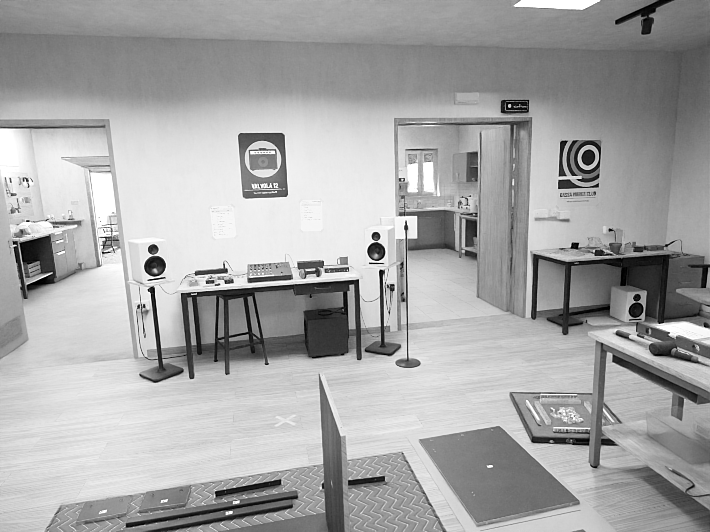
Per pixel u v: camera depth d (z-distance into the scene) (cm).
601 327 476.3
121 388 369.2
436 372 379.6
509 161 508.9
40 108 384.7
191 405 336.7
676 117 513.9
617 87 492.6
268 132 425.7
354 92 436.0
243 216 433.5
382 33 402.2
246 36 398.4
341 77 431.3
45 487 249.9
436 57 446.8
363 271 467.3
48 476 259.4
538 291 513.9
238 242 436.5
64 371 407.6
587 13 369.6
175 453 277.2
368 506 226.3
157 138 407.0
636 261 459.3
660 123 510.9
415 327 494.7
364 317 475.7
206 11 338.1
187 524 216.2
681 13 377.8
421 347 436.5
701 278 443.7
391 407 324.0
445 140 1046.9
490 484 236.4
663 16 383.5
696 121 491.7
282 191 437.1
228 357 388.0
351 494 235.3
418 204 1047.3
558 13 367.1
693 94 493.0
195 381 377.6
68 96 387.5
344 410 321.9
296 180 438.3
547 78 474.3
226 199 427.8
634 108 501.1
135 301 423.7
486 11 357.0
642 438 238.2
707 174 483.8
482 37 423.7
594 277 526.2
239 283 382.2
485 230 572.8
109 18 346.3
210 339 446.2
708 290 429.2
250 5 329.3
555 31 413.4
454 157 1005.1
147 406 337.5
